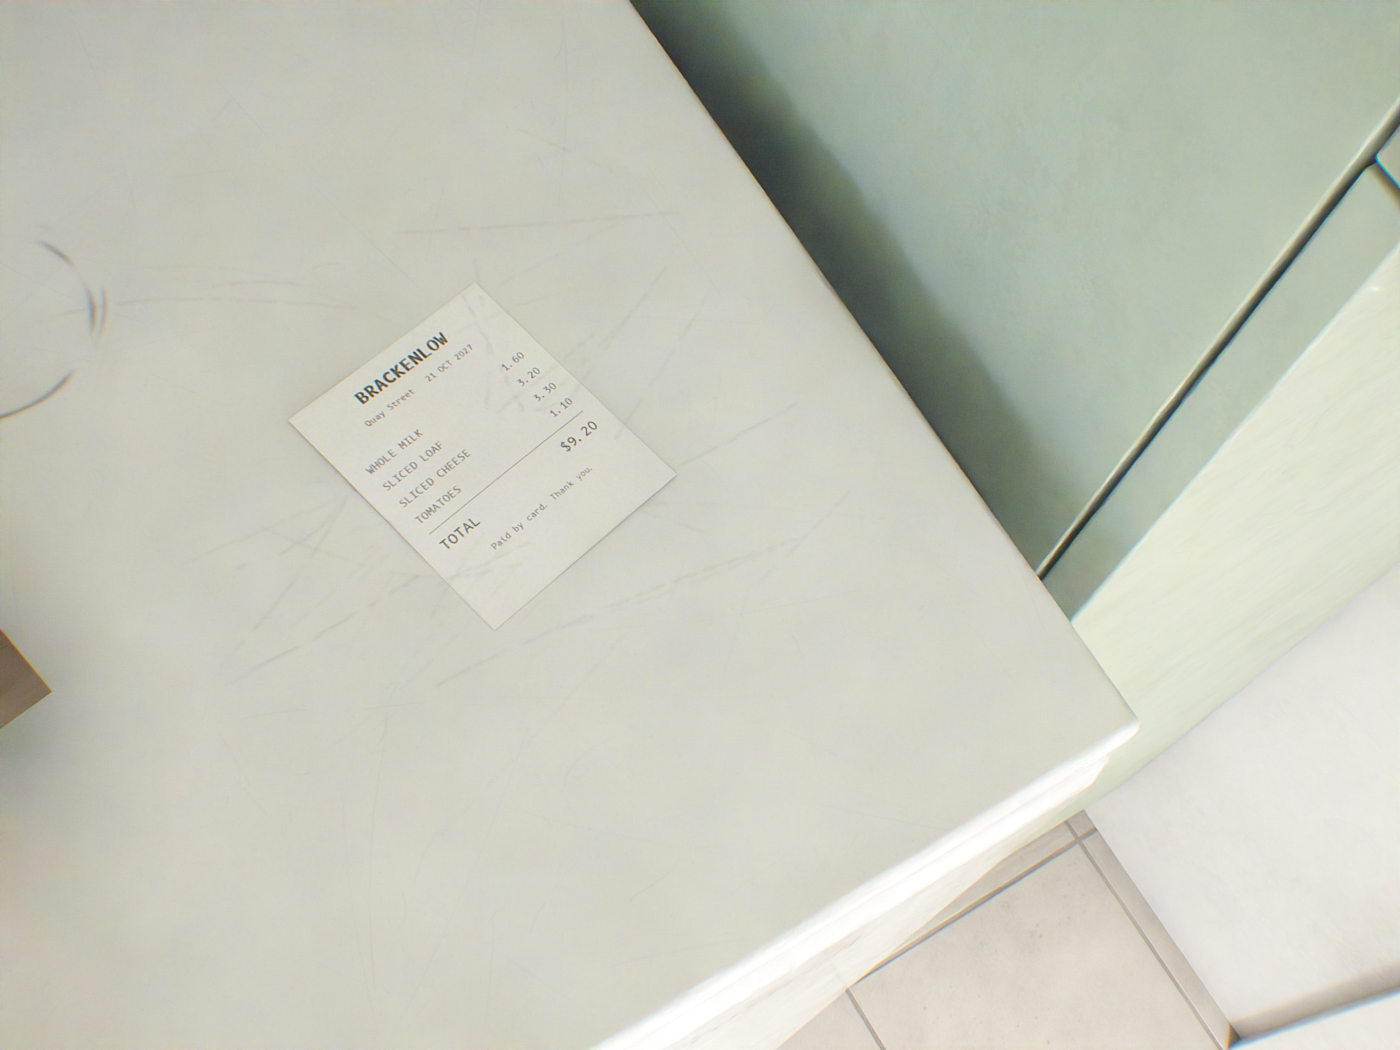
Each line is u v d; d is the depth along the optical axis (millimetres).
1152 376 458
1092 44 418
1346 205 369
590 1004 429
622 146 543
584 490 489
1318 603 1076
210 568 465
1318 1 349
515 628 469
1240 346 422
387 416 491
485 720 457
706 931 441
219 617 460
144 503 471
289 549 471
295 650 459
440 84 544
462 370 501
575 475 491
